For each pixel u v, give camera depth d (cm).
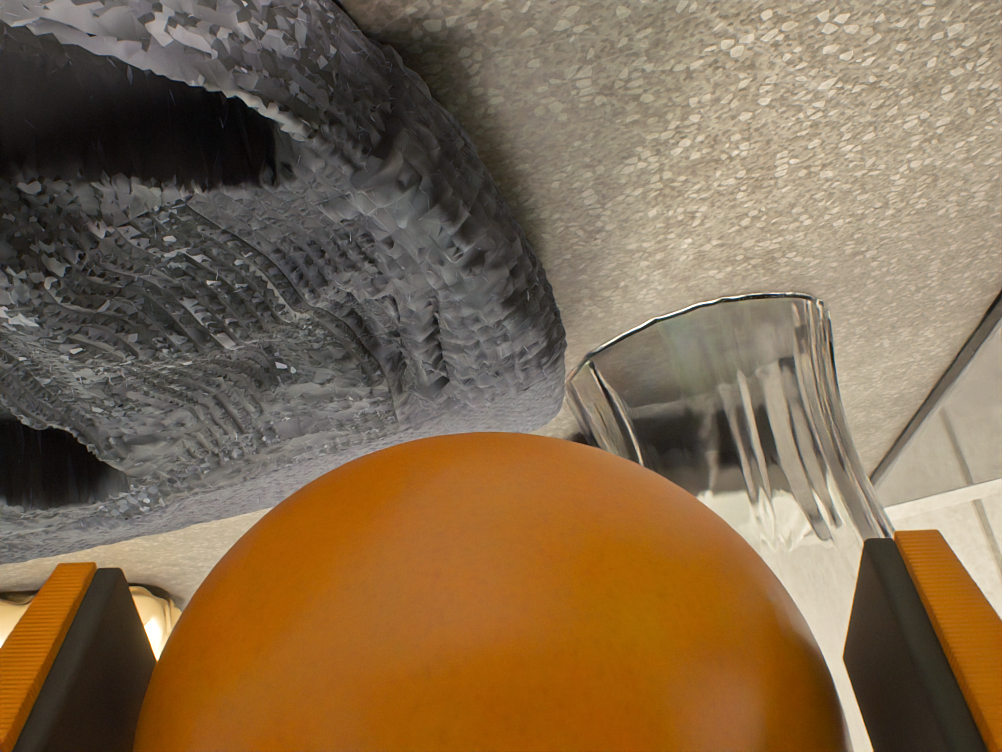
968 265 23.6
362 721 5.3
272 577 6.2
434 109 12.5
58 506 19.6
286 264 13.3
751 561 6.6
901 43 14.9
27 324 11.9
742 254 20.6
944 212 20.6
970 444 39.2
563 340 19.4
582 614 5.5
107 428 16.6
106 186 10.9
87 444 16.7
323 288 13.8
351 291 14.8
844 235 20.7
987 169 19.2
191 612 6.7
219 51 9.6
